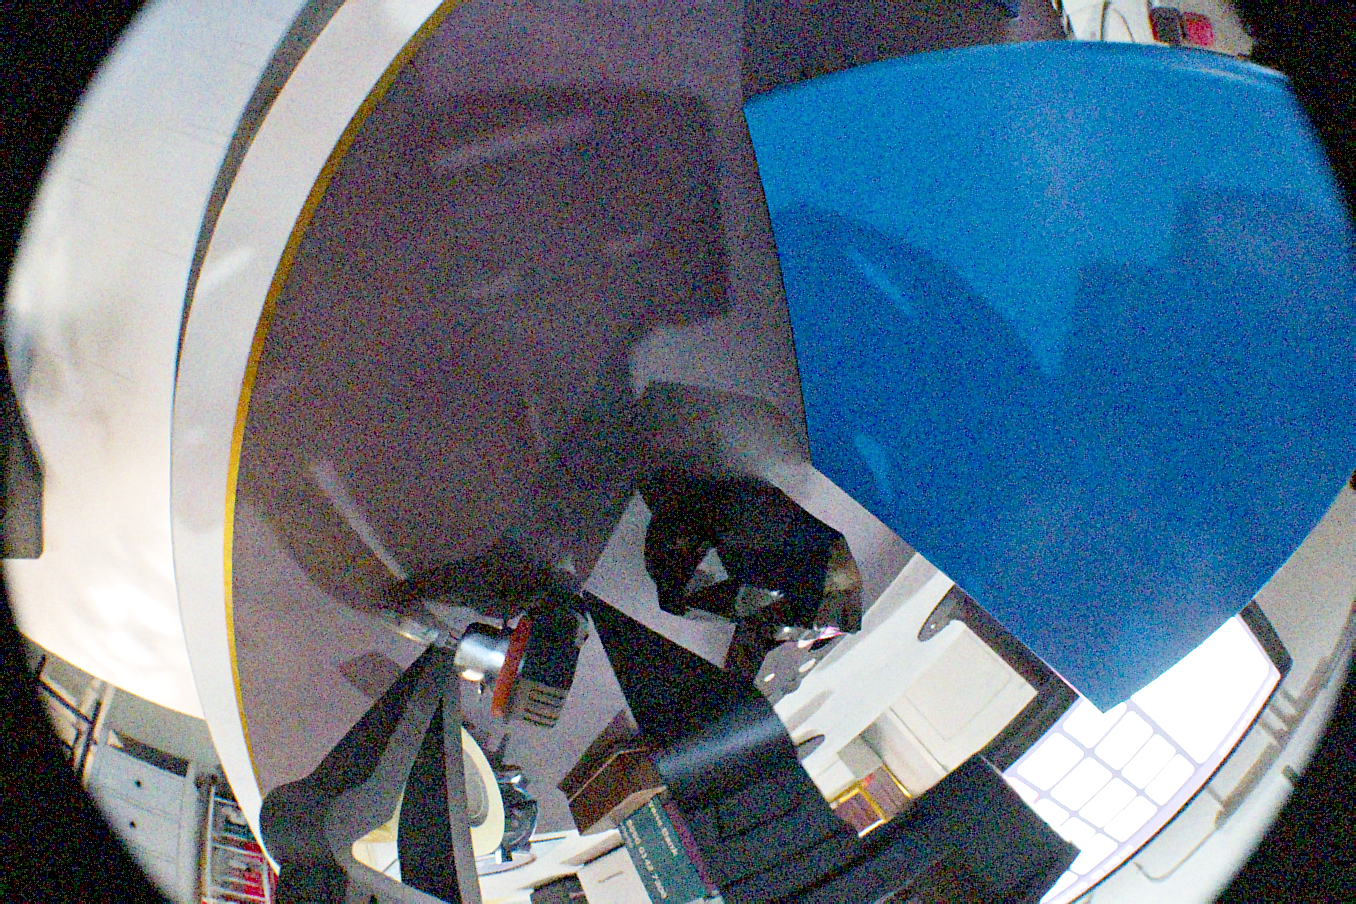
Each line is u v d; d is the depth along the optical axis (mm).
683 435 113
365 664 99
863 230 69
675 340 98
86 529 78
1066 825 138
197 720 661
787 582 90
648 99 69
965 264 53
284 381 61
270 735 90
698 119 75
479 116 58
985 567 79
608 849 349
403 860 53
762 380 116
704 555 86
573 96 63
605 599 129
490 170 64
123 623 103
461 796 73
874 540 195
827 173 68
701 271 93
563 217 74
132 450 95
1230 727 89
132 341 81
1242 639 102
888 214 62
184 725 628
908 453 90
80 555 75
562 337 86
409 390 76
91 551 82
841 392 104
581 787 191
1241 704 89
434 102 53
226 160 83
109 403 80
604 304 87
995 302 52
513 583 110
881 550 205
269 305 54
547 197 71
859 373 93
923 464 87
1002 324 53
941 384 71
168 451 110
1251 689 86
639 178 77
